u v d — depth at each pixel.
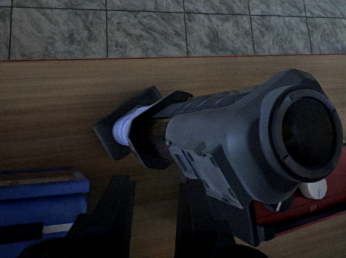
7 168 0.389
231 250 0.075
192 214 0.084
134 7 1.469
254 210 0.364
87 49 1.349
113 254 0.076
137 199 0.432
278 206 0.357
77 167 0.416
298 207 0.384
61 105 0.427
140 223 0.426
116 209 0.085
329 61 0.610
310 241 0.507
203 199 0.095
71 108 0.430
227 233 0.094
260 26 1.694
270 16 1.733
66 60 0.444
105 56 1.369
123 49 1.404
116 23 1.421
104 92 0.450
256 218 0.363
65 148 0.416
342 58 0.623
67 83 0.436
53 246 0.073
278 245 0.487
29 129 0.407
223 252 0.074
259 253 0.073
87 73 0.448
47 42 1.300
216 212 0.425
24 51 1.261
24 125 0.406
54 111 0.422
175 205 0.448
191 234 0.078
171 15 1.525
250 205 0.363
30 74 0.422
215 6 1.624
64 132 0.420
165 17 1.512
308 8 1.844
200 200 0.094
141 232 0.424
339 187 0.411
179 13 1.543
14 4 1.290
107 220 0.078
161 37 1.480
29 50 1.269
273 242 0.485
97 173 0.422
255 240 0.355
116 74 0.462
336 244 0.522
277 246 0.486
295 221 0.366
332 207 0.389
